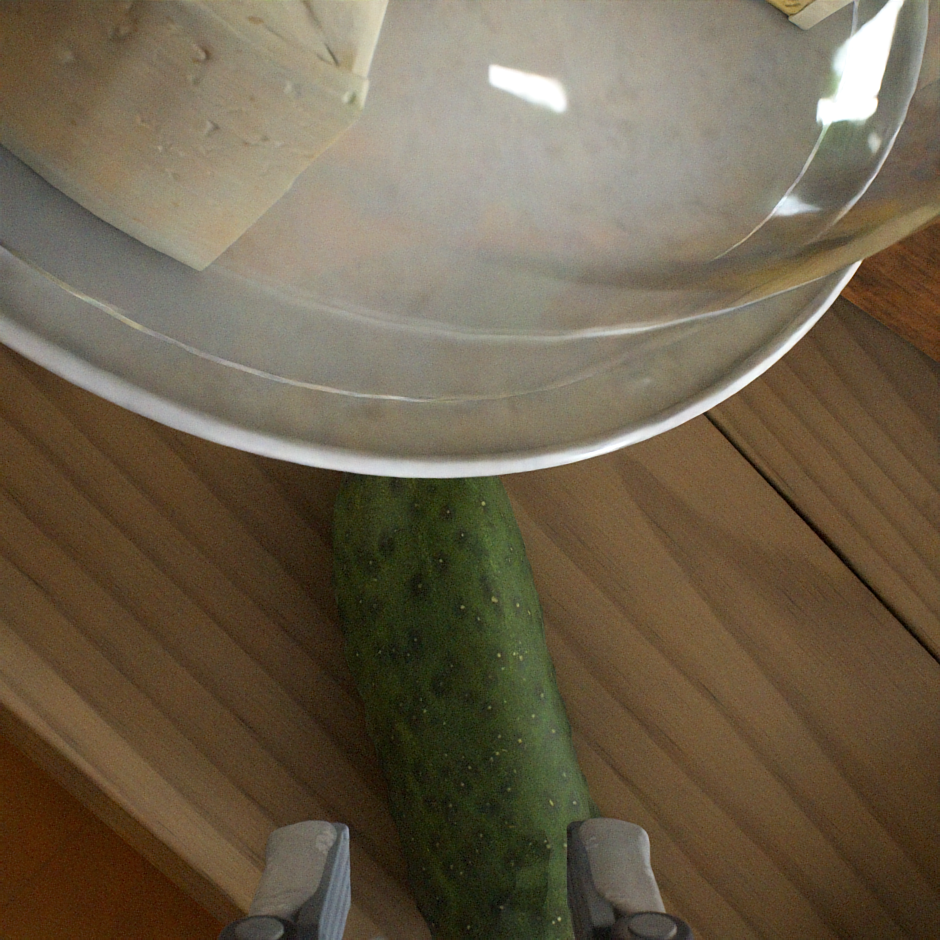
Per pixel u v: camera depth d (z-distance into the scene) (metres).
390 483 0.358
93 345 0.252
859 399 0.476
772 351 0.311
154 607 0.362
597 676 0.414
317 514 0.385
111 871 0.511
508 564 0.356
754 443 0.454
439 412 0.282
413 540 0.352
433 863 0.350
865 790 0.449
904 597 0.470
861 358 0.479
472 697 0.345
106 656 0.355
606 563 0.422
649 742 0.418
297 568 0.380
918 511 0.479
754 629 0.441
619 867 0.243
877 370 0.481
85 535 0.358
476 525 0.354
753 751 0.434
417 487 0.355
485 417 0.286
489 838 0.343
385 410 0.277
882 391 0.481
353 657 0.360
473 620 0.347
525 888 0.342
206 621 0.367
